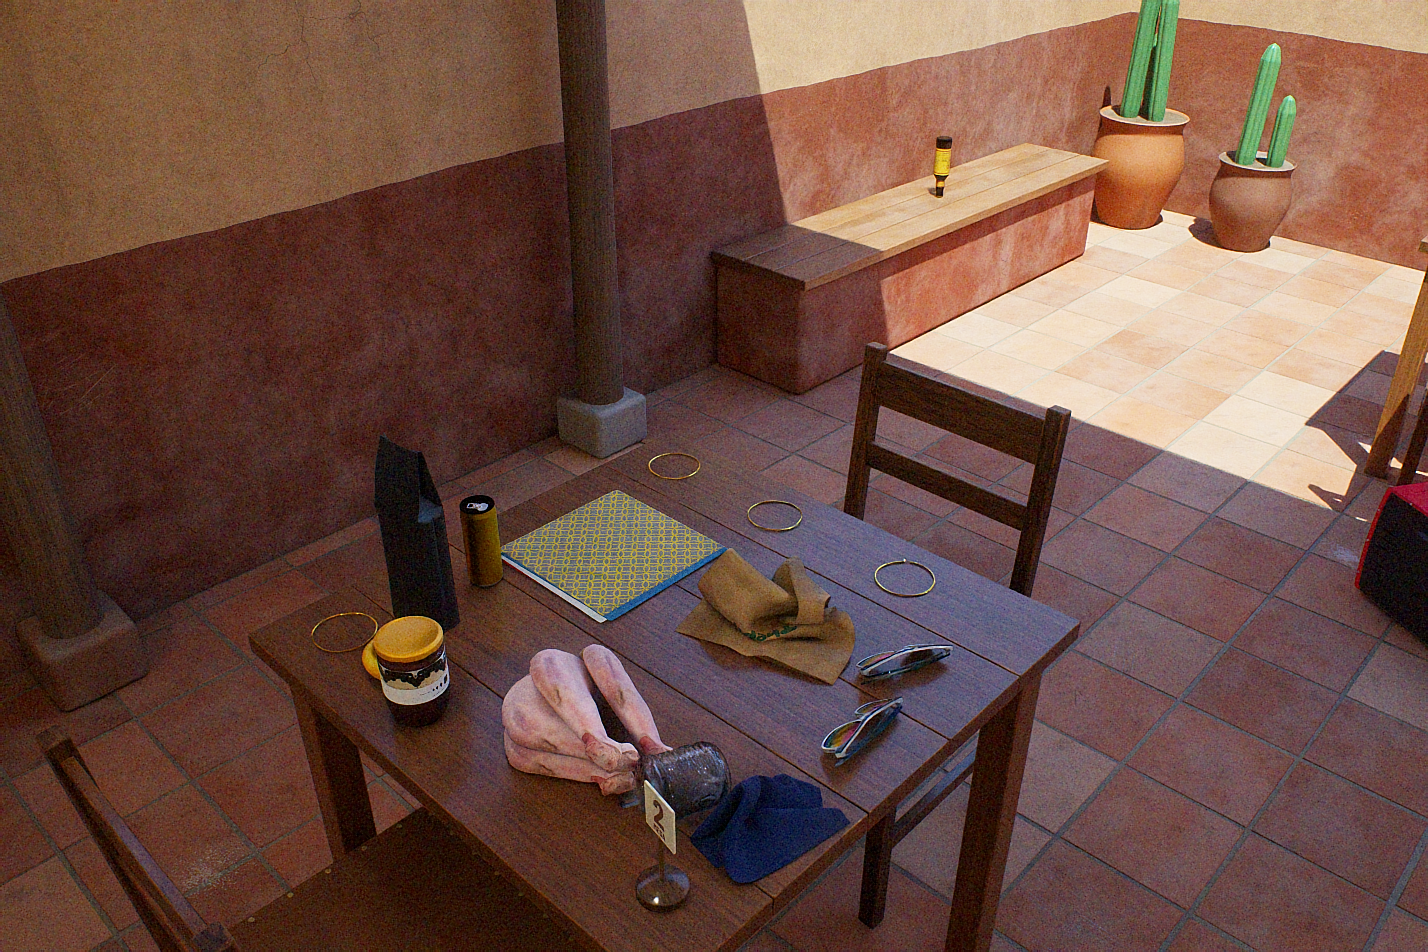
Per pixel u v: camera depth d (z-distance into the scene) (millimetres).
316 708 1554
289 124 2743
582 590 1736
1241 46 5342
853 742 1465
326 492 3191
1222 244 5378
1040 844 2288
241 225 2744
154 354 2697
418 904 1602
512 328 3475
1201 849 2273
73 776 1232
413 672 1425
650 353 3961
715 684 1561
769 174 4086
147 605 2908
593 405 3587
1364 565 2975
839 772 1419
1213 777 2444
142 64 2452
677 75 3602
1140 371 4202
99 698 2643
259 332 2876
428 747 1453
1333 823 2329
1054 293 4864
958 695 1542
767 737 1472
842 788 1396
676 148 3710
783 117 4034
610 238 3362
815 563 1809
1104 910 2147
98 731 2548
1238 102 5447
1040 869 2233
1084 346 4395
